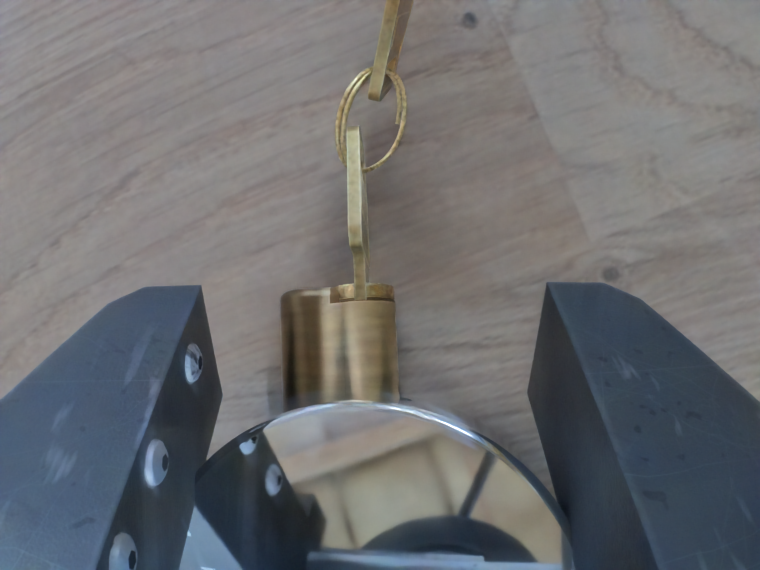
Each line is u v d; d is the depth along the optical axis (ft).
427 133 0.412
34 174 0.452
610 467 0.237
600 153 0.397
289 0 0.426
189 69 0.436
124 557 0.204
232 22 0.432
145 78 0.440
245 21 0.430
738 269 0.384
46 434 0.240
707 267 0.387
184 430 0.297
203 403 0.333
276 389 0.425
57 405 0.255
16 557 0.191
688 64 0.389
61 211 0.449
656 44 0.392
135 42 0.442
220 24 0.433
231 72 0.431
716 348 0.386
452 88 0.410
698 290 0.388
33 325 0.451
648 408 0.252
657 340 0.290
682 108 0.390
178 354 0.291
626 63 0.395
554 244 0.401
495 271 0.406
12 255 0.454
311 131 0.423
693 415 0.247
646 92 0.393
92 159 0.445
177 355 0.290
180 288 0.331
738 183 0.384
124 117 0.442
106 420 0.248
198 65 0.435
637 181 0.394
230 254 0.430
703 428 0.241
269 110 0.427
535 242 0.402
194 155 0.434
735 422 0.243
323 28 0.423
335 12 0.422
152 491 0.248
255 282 0.427
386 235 0.415
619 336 0.293
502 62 0.406
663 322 0.303
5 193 0.456
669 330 0.297
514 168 0.405
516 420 0.403
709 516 0.204
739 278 0.384
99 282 0.443
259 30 0.429
